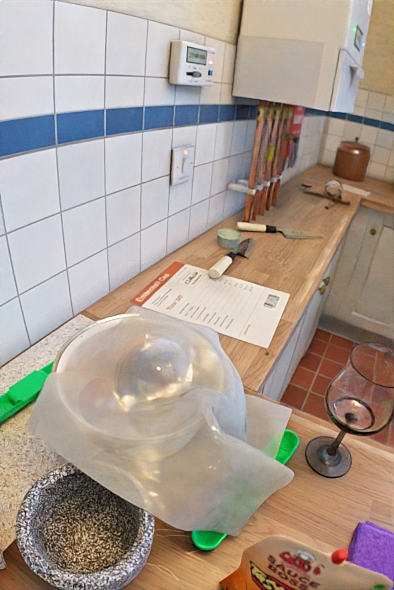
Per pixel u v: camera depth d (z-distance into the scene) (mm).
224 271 876
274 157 1197
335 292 2005
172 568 320
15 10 343
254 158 1020
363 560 325
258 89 873
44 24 388
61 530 315
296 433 490
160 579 309
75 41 443
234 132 1017
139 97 613
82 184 574
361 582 178
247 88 885
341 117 2047
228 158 1043
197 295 774
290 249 1026
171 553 335
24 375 527
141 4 524
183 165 808
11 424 447
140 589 297
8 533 321
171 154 776
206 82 737
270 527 368
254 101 1065
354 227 1787
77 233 606
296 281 869
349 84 902
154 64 611
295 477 428
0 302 501
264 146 1059
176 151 769
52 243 561
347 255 1873
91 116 531
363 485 418
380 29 1689
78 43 449
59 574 232
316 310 1600
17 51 374
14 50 370
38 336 598
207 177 967
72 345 452
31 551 244
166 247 902
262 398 544
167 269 857
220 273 831
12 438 428
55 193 529
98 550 309
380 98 1878
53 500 313
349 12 677
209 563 328
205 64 705
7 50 362
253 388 561
